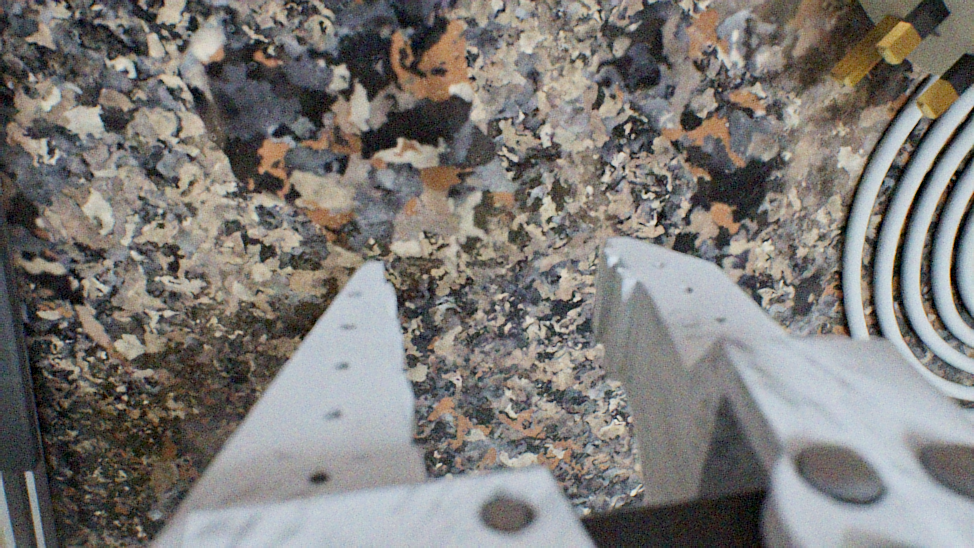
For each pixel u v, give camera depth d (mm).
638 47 215
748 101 229
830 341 70
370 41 202
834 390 63
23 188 205
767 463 59
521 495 55
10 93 194
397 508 52
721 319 96
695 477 76
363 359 84
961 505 51
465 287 243
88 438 246
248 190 216
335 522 51
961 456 54
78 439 246
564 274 247
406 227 230
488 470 282
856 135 241
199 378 243
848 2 219
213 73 199
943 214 258
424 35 204
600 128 225
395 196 224
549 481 56
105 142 203
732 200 244
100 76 195
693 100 226
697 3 212
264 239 224
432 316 246
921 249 260
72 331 227
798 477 54
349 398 76
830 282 267
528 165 227
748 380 64
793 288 265
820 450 53
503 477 56
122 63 195
